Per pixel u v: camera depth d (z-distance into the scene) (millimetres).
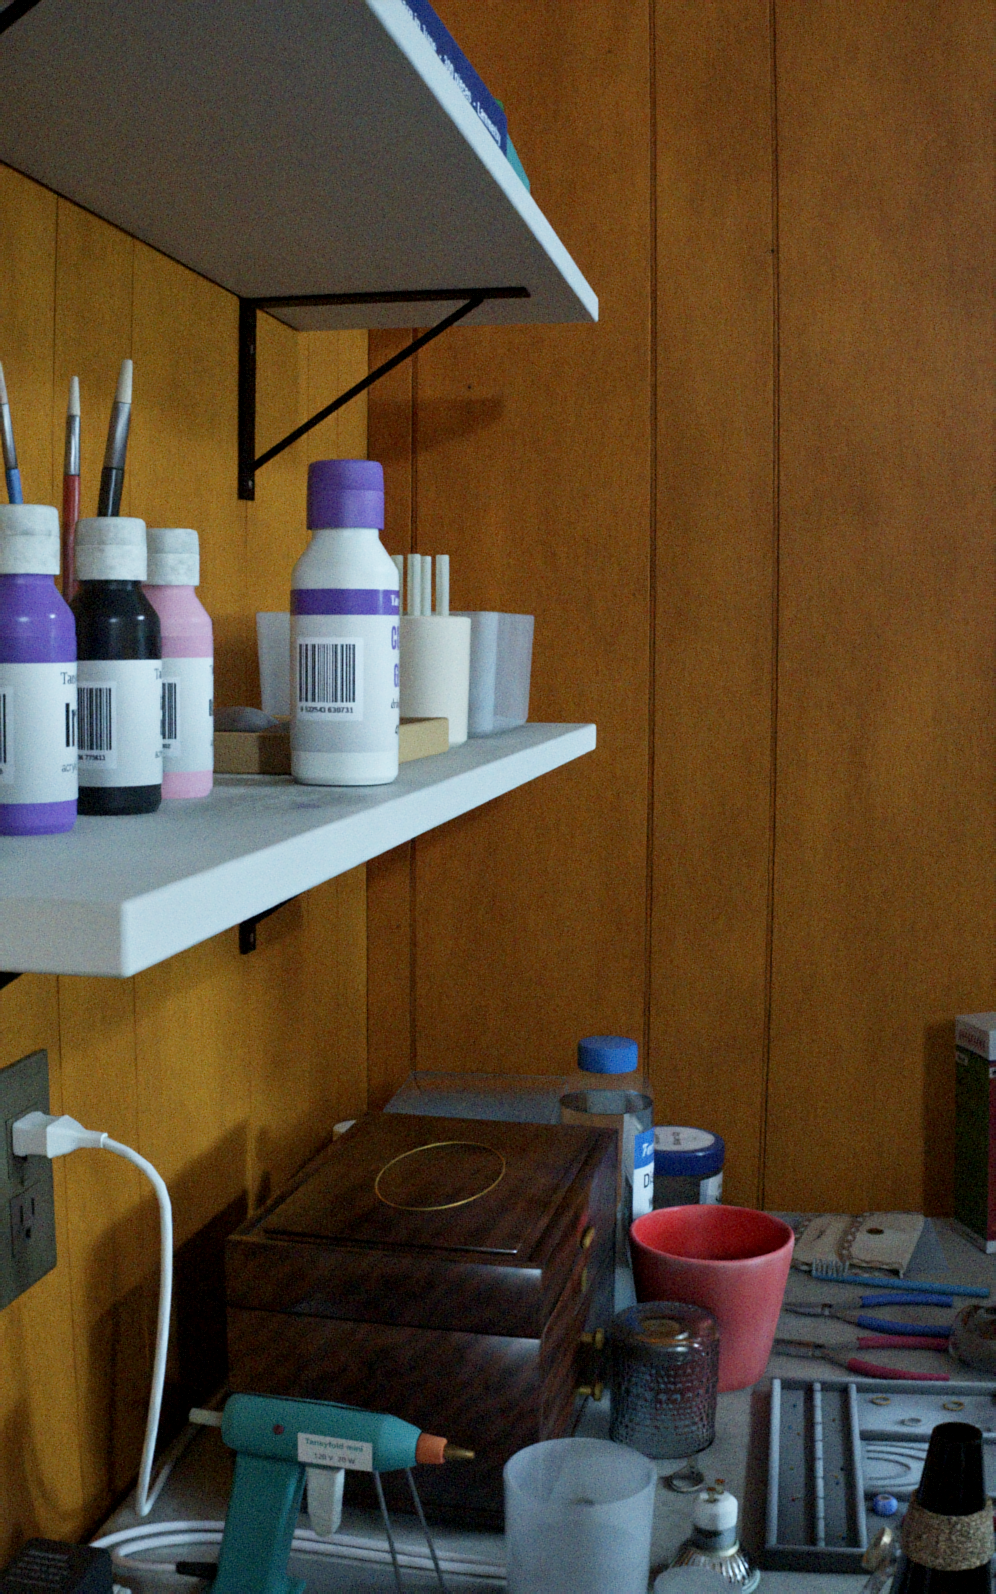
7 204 768
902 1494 876
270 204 850
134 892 397
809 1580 808
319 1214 910
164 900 405
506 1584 810
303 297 1087
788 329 1351
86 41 597
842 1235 1292
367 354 1416
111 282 892
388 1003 1457
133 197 829
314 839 528
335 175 795
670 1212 1109
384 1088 1464
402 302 1113
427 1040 1453
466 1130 1075
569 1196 953
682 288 1365
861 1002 1380
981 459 1330
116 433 686
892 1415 986
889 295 1334
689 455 1374
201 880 430
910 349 1334
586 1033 1426
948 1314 1154
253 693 1149
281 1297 872
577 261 1379
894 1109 1381
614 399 1382
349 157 764
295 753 691
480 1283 847
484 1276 846
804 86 1333
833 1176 1395
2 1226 776
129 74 638
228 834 516
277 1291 872
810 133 1335
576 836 1415
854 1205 1393
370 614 678
